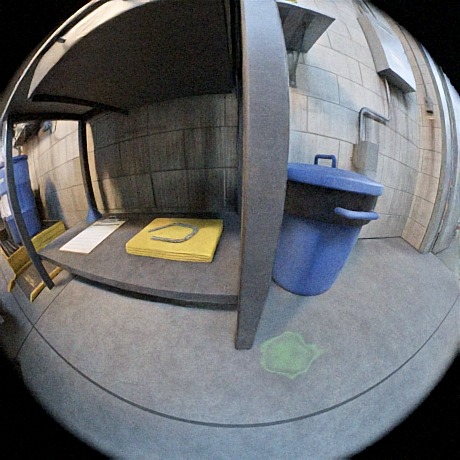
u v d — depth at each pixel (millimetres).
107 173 724
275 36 73
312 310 430
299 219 391
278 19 58
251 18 61
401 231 798
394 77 255
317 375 227
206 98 564
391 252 655
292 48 385
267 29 69
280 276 522
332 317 387
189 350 324
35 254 304
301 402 169
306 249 407
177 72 272
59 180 729
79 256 365
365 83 407
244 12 56
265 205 155
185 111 593
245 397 206
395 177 630
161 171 723
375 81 374
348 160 641
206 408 177
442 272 309
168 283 315
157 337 348
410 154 528
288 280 494
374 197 284
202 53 201
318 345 310
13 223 343
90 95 230
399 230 795
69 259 341
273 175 142
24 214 441
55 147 606
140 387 195
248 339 288
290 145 645
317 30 205
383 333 259
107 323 347
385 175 639
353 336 299
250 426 131
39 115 194
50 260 324
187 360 296
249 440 94
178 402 182
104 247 430
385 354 189
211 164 705
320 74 452
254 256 183
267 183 146
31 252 282
